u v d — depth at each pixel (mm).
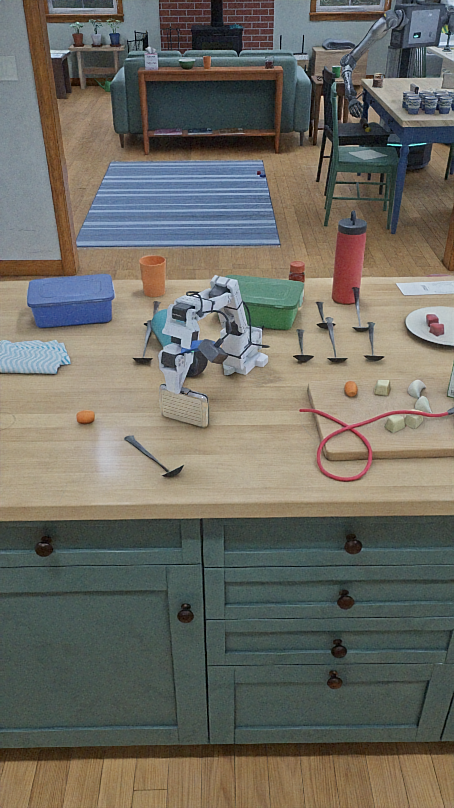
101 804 1676
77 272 4312
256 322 1730
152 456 1304
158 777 1727
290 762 1756
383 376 1545
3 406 1457
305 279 1983
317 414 1387
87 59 9426
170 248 4628
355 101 5415
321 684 1568
